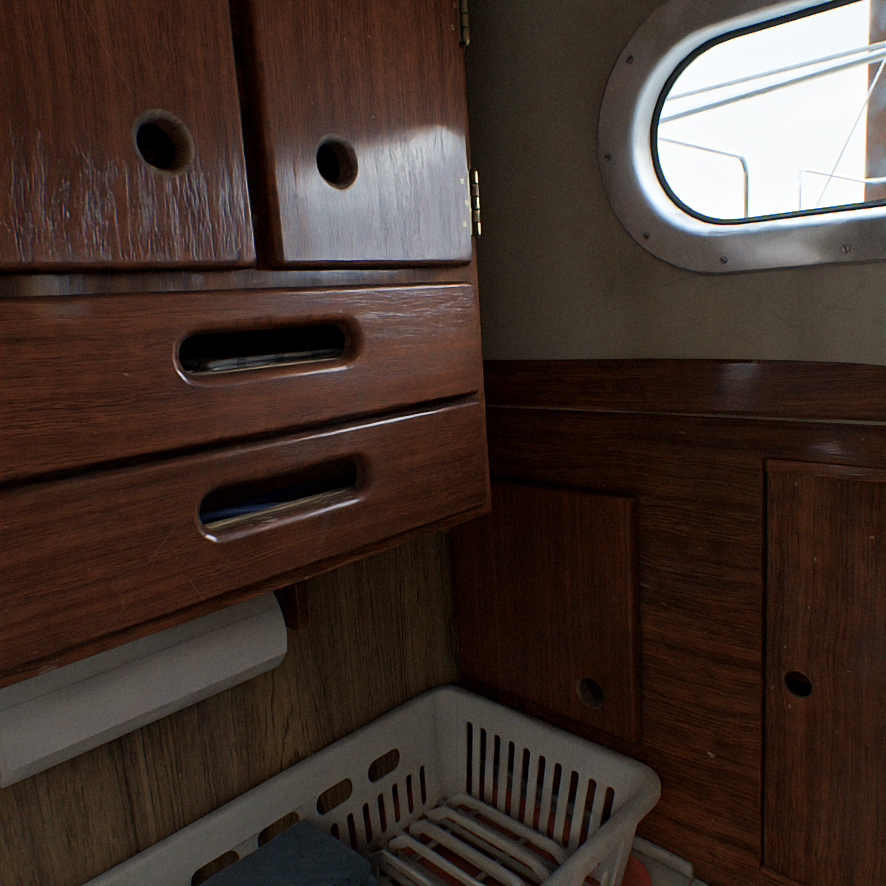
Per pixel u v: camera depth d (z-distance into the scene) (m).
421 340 0.572
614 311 0.665
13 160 0.369
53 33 0.377
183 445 0.445
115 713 0.546
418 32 0.546
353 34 0.506
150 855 0.671
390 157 0.537
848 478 0.601
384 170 0.534
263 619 0.633
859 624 0.619
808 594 0.645
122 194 0.407
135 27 0.405
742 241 0.567
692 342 0.627
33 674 0.409
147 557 0.433
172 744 0.702
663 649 0.753
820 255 0.534
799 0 0.495
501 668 0.902
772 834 0.709
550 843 0.763
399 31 0.534
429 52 0.555
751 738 0.701
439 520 0.608
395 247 0.547
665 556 0.733
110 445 0.413
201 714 0.721
